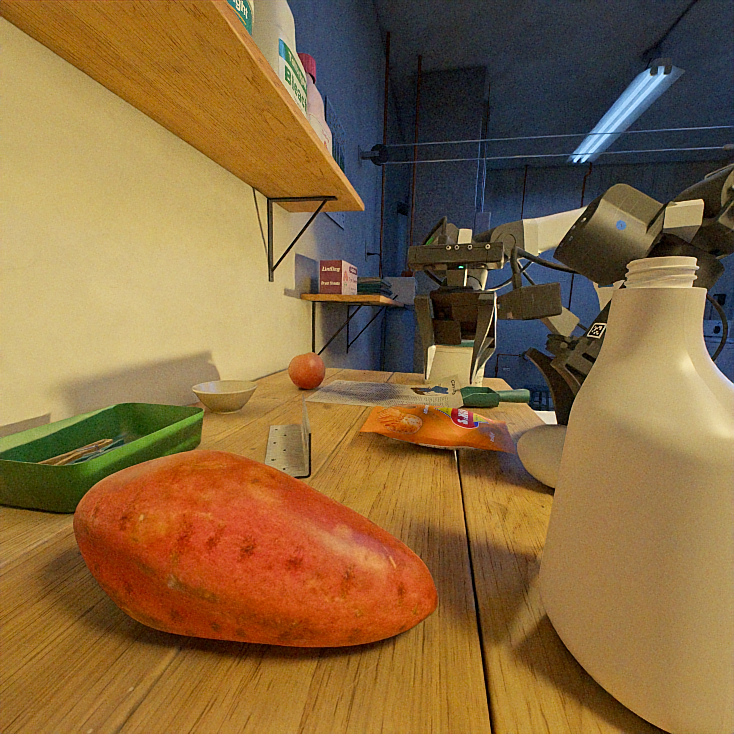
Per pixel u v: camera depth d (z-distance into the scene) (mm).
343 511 182
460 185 2429
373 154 1702
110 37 359
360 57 1638
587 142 2839
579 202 3794
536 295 272
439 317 551
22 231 365
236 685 156
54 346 403
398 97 2652
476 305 486
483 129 2693
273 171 694
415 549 250
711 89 2449
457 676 163
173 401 592
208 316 669
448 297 500
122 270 483
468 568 233
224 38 355
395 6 1866
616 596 145
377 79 2036
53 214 393
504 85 2476
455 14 1903
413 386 804
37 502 276
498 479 362
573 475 168
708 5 1802
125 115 473
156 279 541
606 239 286
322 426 510
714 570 126
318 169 677
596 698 156
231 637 163
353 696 153
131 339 504
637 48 2101
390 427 416
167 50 374
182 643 177
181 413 433
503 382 893
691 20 1894
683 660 131
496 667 168
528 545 259
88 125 426
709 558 126
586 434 160
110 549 162
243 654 170
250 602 150
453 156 2409
